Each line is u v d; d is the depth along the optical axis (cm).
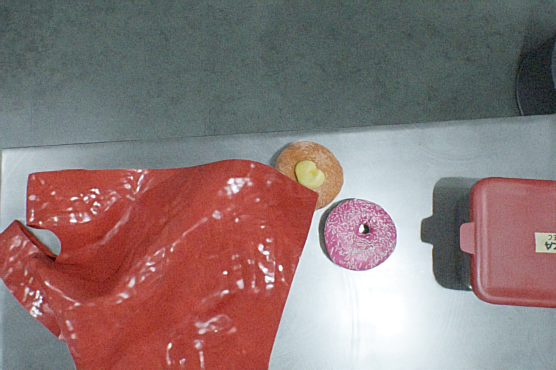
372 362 57.0
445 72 156.8
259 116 155.2
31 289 56.9
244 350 54.9
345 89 156.3
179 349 57.3
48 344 57.9
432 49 158.1
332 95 156.0
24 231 60.0
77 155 61.6
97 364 51.1
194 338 57.0
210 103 156.2
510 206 51.4
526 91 149.5
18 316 58.4
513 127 61.4
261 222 57.9
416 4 160.8
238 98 156.3
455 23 159.5
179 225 53.8
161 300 54.1
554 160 60.7
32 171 61.3
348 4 161.1
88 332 50.2
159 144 61.7
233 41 159.5
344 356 57.2
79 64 159.0
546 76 138.7
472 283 50.3
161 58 158.9
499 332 57.4
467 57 157.5
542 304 49.5
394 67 157.3
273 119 155.0
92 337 50.3
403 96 155.6
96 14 161.8
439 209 59.9
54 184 56.4
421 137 61.4
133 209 59.8
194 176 58.2
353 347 57.3
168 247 52.7
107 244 59.1
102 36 160.5
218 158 61.3
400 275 58.6
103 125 155.4
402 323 57.7
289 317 58.0
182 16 161.2
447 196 60.1
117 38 160.3
